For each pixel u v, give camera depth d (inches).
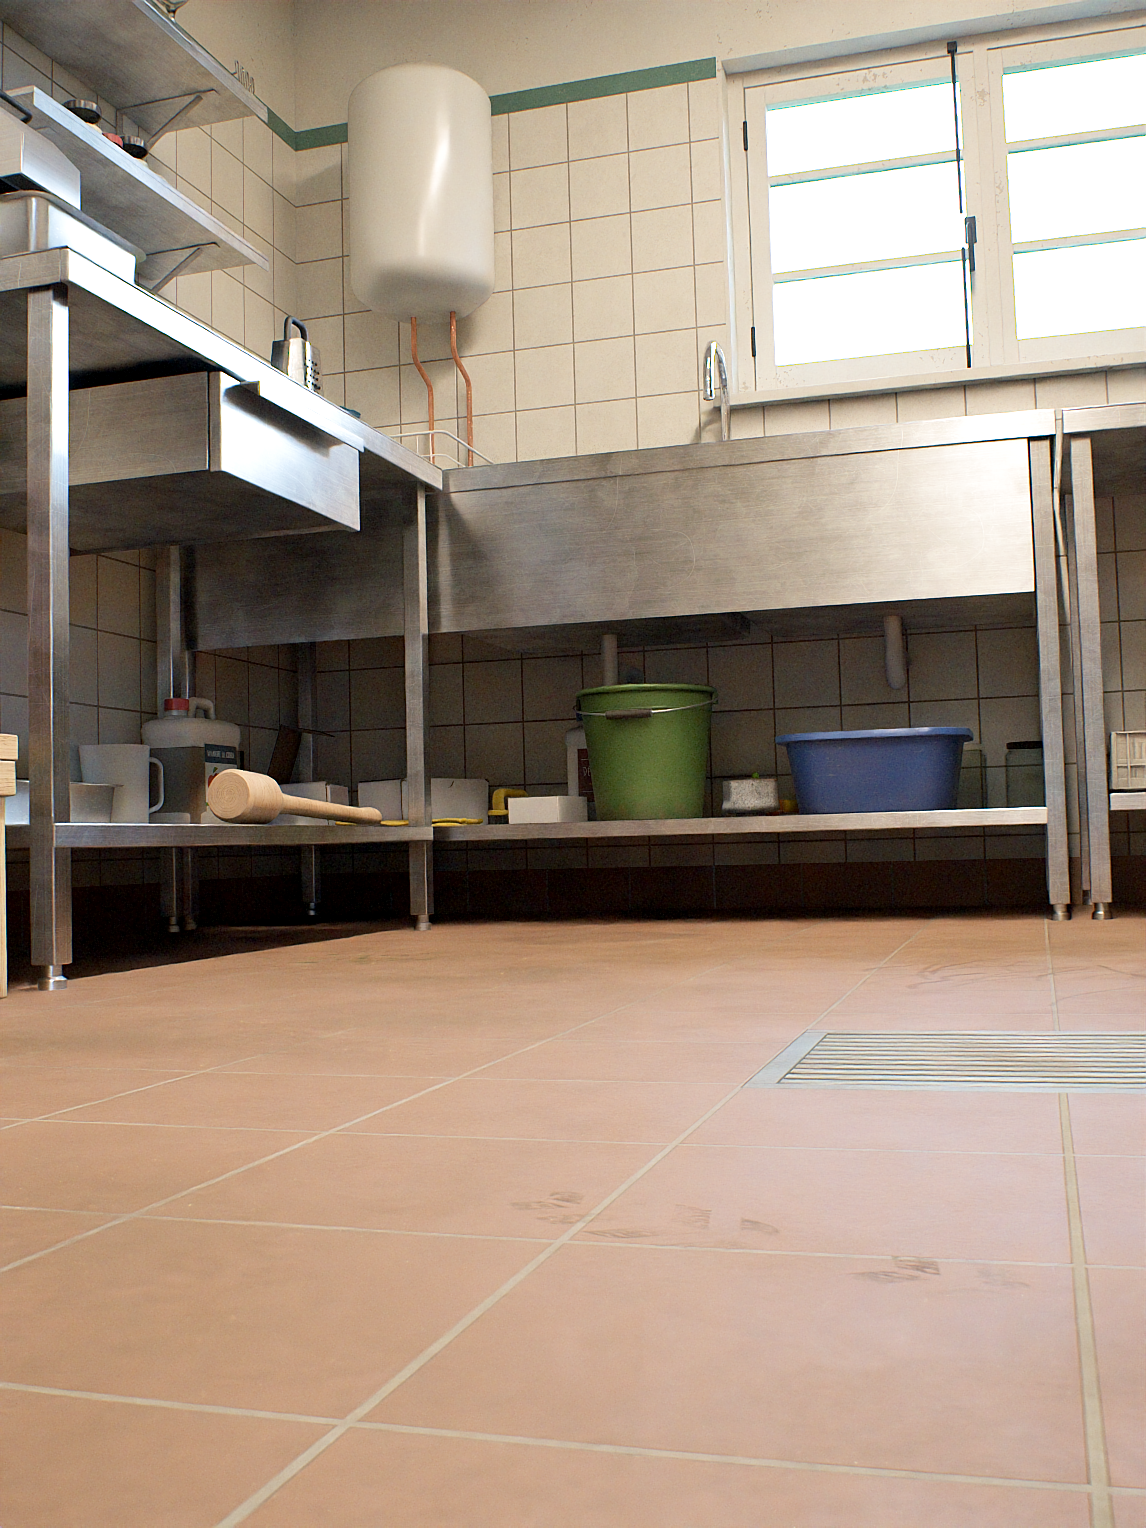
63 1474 15.27
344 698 148.24
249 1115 36.31
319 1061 45.33
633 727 115.33
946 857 130.83
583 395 142.22
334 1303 21.05
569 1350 18.85
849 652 133.98
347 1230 25.11
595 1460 15.41
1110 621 127.57
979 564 106.30
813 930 101.94
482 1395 17.35
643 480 113.77
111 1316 20.61
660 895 138.10
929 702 131.77
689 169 140.03
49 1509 14.44
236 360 87.15
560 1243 23.98
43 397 72.36
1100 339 131.40
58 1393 17.64
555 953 87.33
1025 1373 17.49
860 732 108.92
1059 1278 21.20
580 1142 32.08
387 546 119.75
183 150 131.47
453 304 139.27
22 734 107.61
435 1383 17.78
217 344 85.12
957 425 106.88
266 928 123.36
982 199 134.38
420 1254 23.52
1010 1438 15.60
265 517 99.79
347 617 120.53
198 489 91.46
